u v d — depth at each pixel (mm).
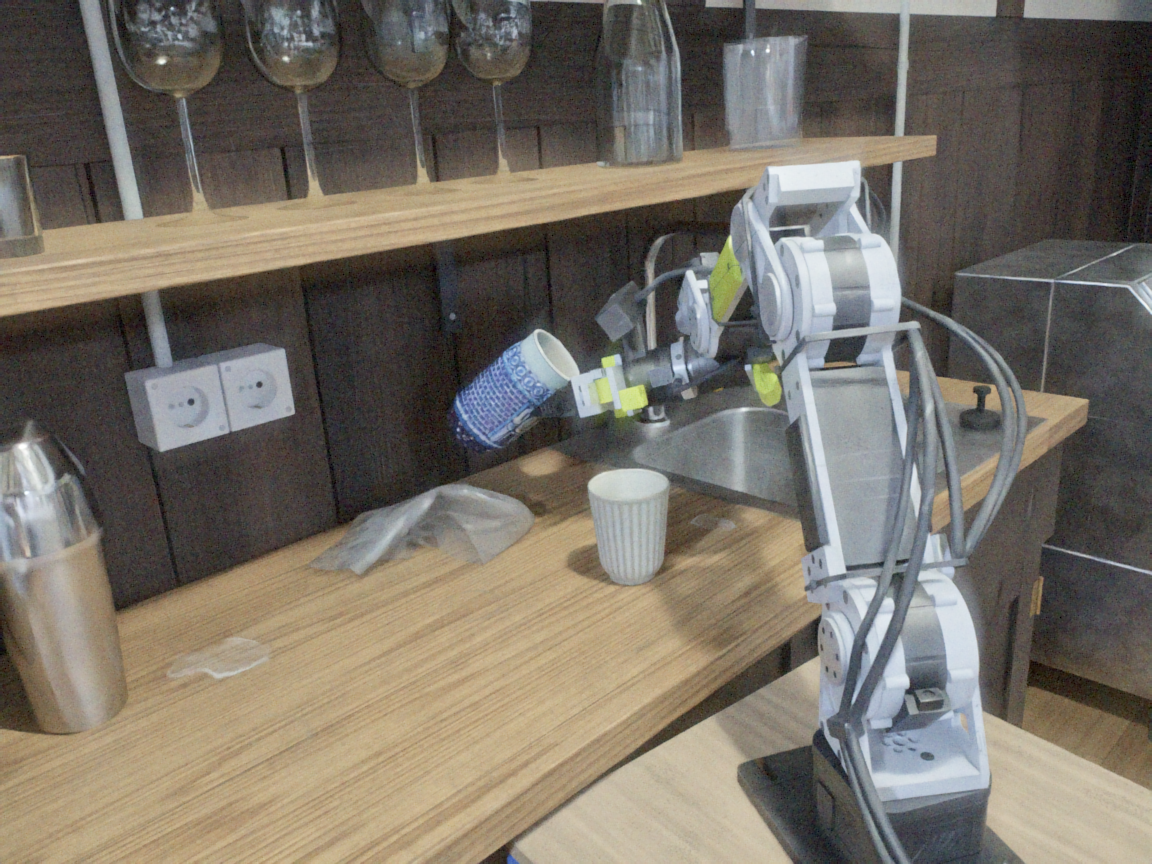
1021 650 1454
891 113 1776
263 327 985
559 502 1093
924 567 570
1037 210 2349
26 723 743
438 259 1088
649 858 634
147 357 908
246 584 945
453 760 670
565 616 849
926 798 564
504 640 817
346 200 908
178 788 660
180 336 927
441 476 1189
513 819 639
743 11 1387
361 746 691
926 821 564
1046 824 642
